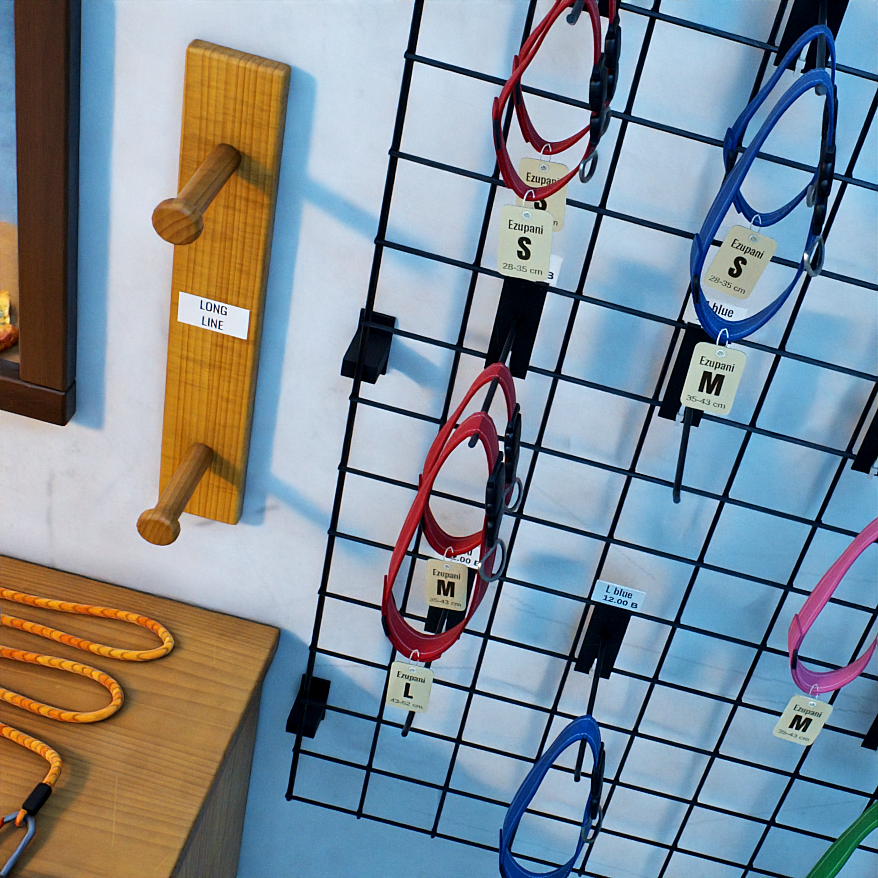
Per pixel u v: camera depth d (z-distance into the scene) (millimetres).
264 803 1553
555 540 1275
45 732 1235
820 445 1113
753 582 1275
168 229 989
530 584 1238
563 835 1520
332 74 1038
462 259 1116
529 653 1364
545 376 1172
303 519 1299
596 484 1232
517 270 903
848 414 1156
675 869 1529
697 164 1043
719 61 995
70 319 1178
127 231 1140
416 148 1064
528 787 1222
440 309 1146
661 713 1390
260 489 1284
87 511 1328
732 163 893
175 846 1184
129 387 1234
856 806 1433
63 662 1283
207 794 1229
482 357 1102
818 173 816
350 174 1084
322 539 1311
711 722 1388
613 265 1102
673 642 1331
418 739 1458
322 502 1284
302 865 1610
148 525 1159
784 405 1158
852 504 1209
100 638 1321
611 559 1280
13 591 1328
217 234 1109
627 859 1530
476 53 1014
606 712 1399
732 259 934
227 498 1270
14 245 1147
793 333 1117
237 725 1287
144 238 1142
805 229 1063
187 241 993
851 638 1300
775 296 1100
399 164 1074
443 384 1190
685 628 1243
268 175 1072
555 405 1188
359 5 1004
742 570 1268
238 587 1362
